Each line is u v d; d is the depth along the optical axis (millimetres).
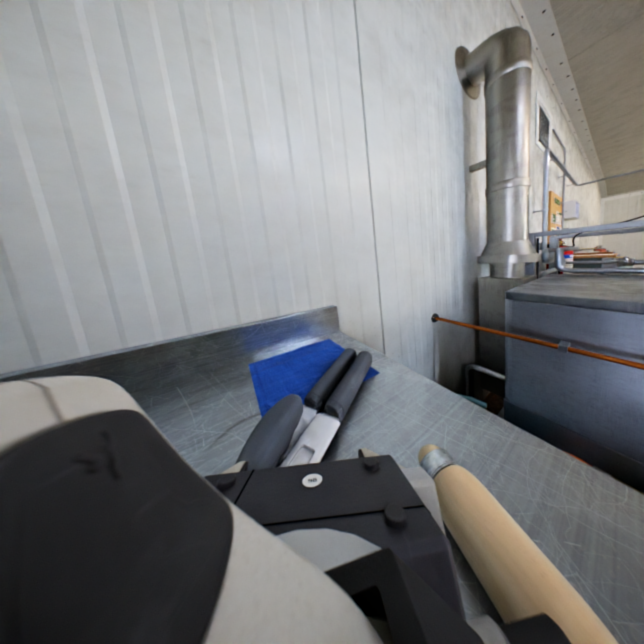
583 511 114
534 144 1337
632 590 87
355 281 492
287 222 387
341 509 54
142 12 261
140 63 262
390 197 550
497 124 672
